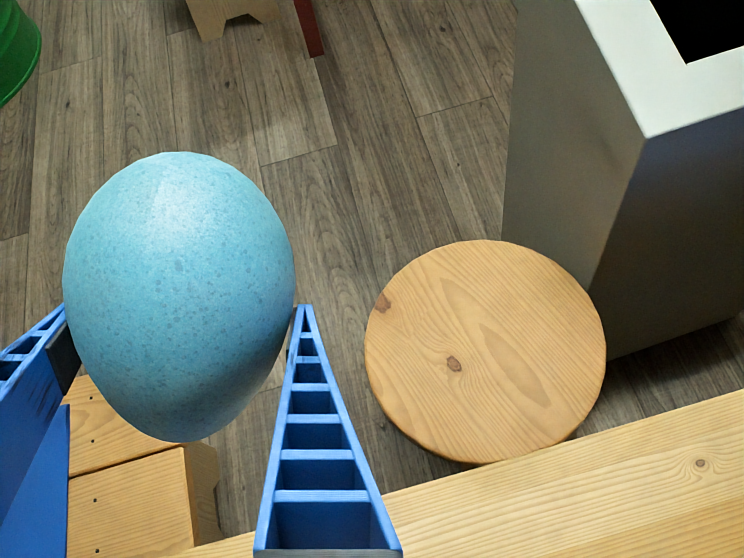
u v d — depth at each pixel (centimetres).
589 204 74.1
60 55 188.4
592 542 39.6
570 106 70.1
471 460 71.2
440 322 79.8
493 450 71.3
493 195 141.9
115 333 13.6
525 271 81.6
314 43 167.7
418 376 76.8
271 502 10.8
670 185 65.8
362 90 163.3
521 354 76.3
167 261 13.3
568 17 62.4
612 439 42.4
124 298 13.3
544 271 81.3
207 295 13.6
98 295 13.5
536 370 75.1
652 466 41.2
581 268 84.1
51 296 145.4
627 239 74.2
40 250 152.5
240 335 14.3
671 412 42.7
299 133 159.1
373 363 78.4
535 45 74.1
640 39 58.1
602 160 66.6
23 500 76.4
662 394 115.4
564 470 41.9
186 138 163.8
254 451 121.0
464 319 79.6
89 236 13.8
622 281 85.5
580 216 78.2
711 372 116.1
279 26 180.3
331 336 130.5
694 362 117.4
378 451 117.7
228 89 170.5
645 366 118.4
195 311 13.6
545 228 93.7
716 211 75.1
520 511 41.1
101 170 162.6
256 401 125.9
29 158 168.7
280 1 185.8
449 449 72.0
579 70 64.1
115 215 13.7
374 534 11.1
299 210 147.3
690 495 40.1
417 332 79.6
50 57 188.7
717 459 40.9
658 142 56.6
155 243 13.3
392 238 140.0
